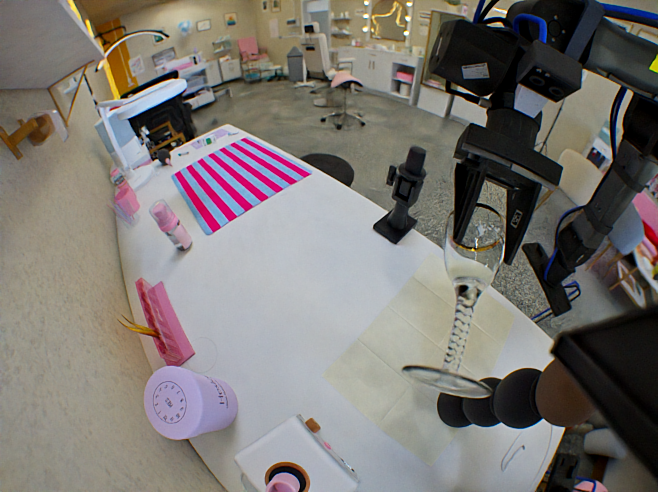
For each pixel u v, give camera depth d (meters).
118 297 0.306
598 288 1.074
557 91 0.078
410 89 3.030
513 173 0.144
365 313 0.334
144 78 3.359
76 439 0.062
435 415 0.238
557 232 0.294
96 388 0.129
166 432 0.142
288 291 0.357
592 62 0.058
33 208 0.127
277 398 0.260
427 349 0.296
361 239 0.419
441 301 0.341
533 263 0.368
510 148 0.137
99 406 0.116
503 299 0.336
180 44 3.381
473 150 0.158
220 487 0.171
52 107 0.190
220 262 0.391
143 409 0.182
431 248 0.406
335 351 0.300
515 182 0.152
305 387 0.270
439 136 2.386
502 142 0.139
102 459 0.071
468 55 0.117
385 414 0.245
